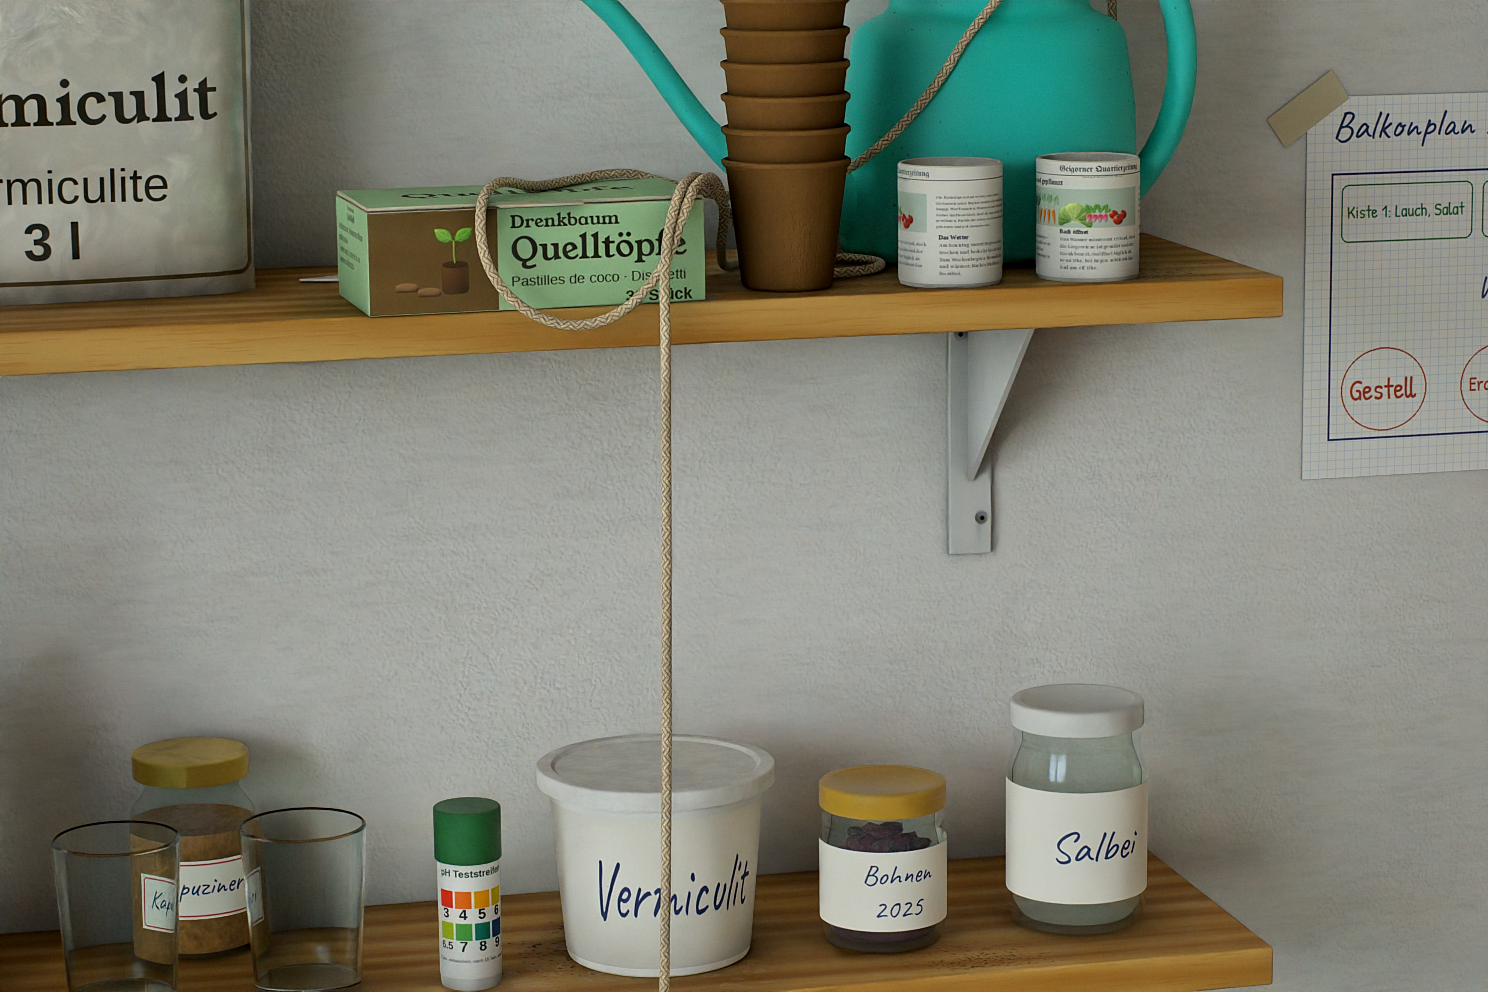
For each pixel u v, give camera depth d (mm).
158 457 1910
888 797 1863
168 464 1911
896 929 1876
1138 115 2001
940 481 2011
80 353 1692
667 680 1767
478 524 1955
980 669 2036
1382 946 2123
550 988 1834
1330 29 2018
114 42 1755
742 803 1847
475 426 1946
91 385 1895
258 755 1949
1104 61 1878
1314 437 2057
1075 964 1862
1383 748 2101
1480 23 2038
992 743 2045
